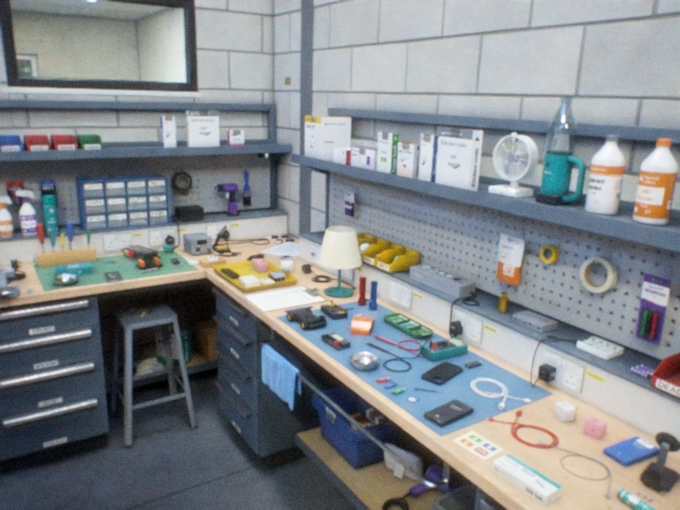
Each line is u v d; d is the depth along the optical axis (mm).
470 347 2140
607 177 1648
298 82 3452
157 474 2793
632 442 1541
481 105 2264
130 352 2924
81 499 2609
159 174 3395
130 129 3325
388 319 2324
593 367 1734
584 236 1892
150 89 3330
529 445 1537
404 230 2686
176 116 3447
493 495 1388
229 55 3532
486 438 1568
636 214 1583
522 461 1473
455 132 2066
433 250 2531
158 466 2853
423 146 2231
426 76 2507
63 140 3087
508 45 2119
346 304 2540
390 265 2517
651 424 1600
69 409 2769
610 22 1787
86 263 2913
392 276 2521
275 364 2346
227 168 3645
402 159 2341
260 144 3692
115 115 3265
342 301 2582
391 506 2384
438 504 2078
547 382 1830
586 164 1909
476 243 2307
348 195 2950
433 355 2001
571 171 1803
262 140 3724
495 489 1380
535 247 2065
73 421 2828
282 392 2324
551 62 1975
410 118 2562
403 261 2550
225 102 3586
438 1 2391
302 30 3339
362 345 2127
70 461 2872
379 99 2806
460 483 2539
